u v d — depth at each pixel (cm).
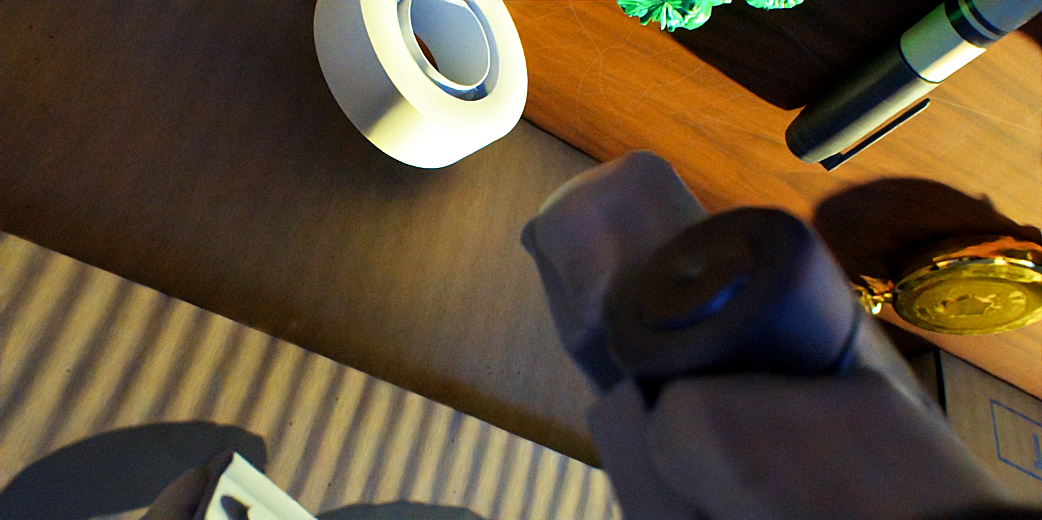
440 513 19.3
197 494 7.5
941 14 20.9
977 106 24.2
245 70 22.8
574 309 5.6
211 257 20.2
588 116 27.0
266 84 22.9
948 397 33.2
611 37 24.3
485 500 20.0
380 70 19.7
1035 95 23.6
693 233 5.1
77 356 16.8
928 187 27.1
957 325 30.4
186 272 19.8
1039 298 28.4
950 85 23.7
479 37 22.7
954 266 28.0
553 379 24.0
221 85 22.2
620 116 26.8
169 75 21.6
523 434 22.8
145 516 7.6
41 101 19.8
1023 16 20.0
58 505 15.9
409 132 20.7
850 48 23.2
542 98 26.7
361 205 22.9
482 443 20.3
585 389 24.4
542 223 6.7
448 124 20.6
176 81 21.6
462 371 22.5
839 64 23.7
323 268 21.6
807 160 24.7
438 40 23.4
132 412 17.0
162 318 17.7
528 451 20.9
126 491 16.5
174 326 17.8
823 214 29.0
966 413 33.2
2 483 15.7
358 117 20.8
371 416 19.2
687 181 28.8
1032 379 35.0
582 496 21.3
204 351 17.9
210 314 18.2
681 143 27.3
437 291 23.0
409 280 22.7
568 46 24.8
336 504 18.3
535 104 27.0
